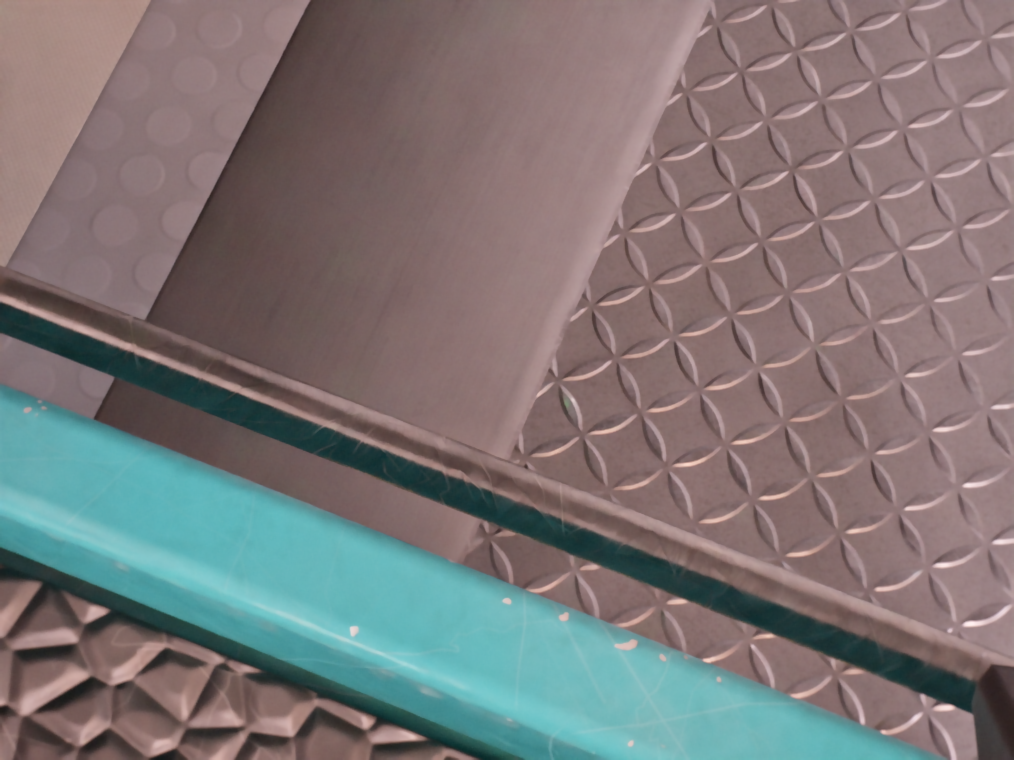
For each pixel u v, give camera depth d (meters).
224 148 1.419
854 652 0.378
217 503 0.285
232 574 0.282
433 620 0.280
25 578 0.299
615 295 1.381
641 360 1.365
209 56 1.442
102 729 0.292
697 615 1.309
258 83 1.435
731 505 1.333
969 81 1.429
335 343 1.368
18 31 1.448
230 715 0.292
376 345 1.368
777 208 1.400
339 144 1.416
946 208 1.399
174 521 0.285
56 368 1.368
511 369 1.361
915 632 0.377
